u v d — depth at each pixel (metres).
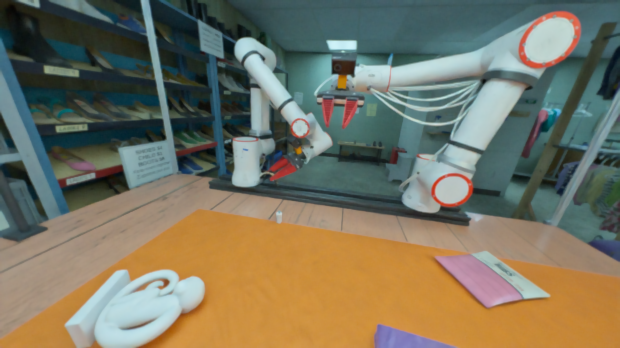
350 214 0.808
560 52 0.462
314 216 0.776
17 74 0.988
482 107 0.552
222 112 2.126
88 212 0.704
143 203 0.786
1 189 0.524
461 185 0.599
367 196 0.899
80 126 0.960
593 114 3.788
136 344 0.313
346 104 0.510
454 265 0.543
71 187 1.200
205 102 2.056
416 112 3.593
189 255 0.541
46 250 0.527
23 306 0.389
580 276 0.560
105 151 1.261
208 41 1.676
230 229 0.662
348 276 0.508
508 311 0.444
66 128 0.915
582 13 2.158
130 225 0.650
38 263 0.486
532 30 0.460
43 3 0.805
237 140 0.852
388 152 4.763
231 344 0.350
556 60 0.468
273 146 1.070
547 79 2.663
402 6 2.257
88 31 1.244
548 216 2.671
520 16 2.307
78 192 1.202
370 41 3.487
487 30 2.727
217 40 1.779
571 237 0.751
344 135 4.861
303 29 3.142
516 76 0.494
